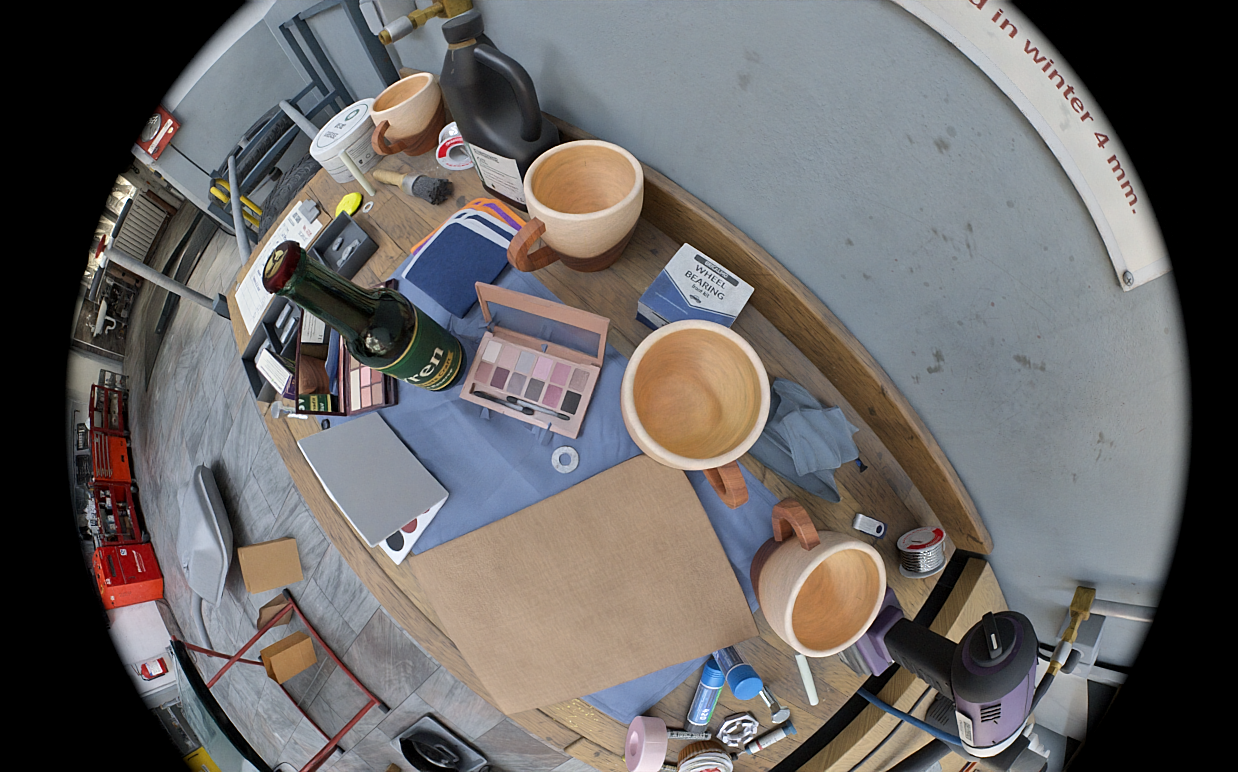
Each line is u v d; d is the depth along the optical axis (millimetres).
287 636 903
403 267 342
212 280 1177
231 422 1093
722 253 315
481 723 1016
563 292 346
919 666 167
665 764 281
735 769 287
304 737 857
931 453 275
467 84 186
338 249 341
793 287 284
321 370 284
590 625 304
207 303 455
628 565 311
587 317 278
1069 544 138
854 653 257
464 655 293
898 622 222
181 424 1046
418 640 296
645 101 224
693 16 122
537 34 193
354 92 546
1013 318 129
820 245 240
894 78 85
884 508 335
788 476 330
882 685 316
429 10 136
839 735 282
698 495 327
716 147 228
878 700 276
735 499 237
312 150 275
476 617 299
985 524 273
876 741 247
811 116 148
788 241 264
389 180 339
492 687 290
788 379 346
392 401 315
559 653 298
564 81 246
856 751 246
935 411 259
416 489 286
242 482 1063
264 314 299
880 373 279
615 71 206
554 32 184
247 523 1040
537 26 182
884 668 238
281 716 858
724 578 302
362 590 1062
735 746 293
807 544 231
